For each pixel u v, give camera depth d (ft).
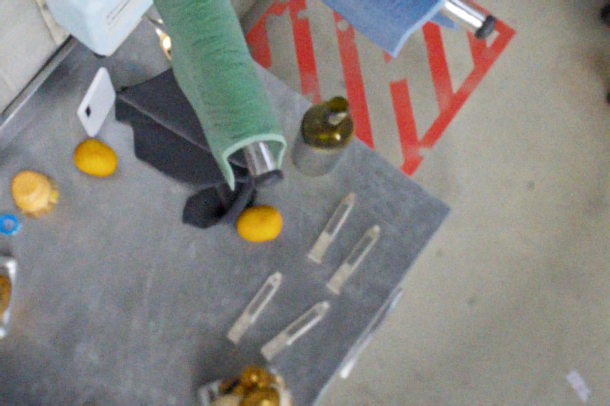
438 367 7.417
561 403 7.322
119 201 4.951
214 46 2.622
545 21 8.417
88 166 4.881
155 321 4.742
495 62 8.286
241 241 4.877
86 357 4.684
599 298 7.592
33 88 4.861
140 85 5.051
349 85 8.215
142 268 4.832
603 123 8.092
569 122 8.096
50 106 5.131
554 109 8.136
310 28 8.403
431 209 4.930
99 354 4.689
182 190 4.970
